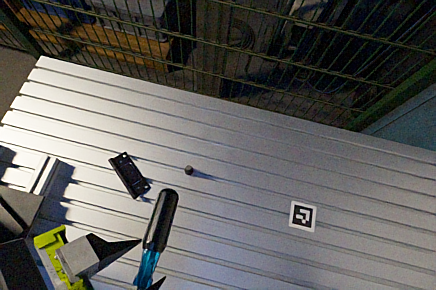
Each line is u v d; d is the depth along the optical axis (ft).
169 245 1.654
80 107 1.951
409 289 1.687
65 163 1.796
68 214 1.681
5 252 0.686
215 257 1.646
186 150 1.884
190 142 1.908
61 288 0.837
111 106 1.970
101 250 1.001
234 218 1.737
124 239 1.659
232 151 1.904
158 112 2.001
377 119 3.766
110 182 1.770
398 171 1.955
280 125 2.005
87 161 1.811
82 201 1.715
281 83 5.082
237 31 5.470
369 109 3.741
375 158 1.955
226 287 1.625
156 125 1.938
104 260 0.996
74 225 1.697
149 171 1.813
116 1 4.189
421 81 2.902
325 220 1.770
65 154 1.818
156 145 1.925
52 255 0.952
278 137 1.966
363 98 4.591
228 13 3.001
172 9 4.679
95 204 1.713
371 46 5.555
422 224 1.802
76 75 2.047
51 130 1.873
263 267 1.643
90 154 1.829
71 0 4.300
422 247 1.750
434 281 1.676
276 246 1.692
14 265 0.676
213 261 1.673
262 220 1.744
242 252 1.666
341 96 5.063
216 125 1.972
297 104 4.938
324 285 1.628
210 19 3.147
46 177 1.658
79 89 2.003
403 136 3.178
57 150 1.825
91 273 1.004
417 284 1.664
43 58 2.080
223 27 3.212
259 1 5.810
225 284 1.631
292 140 1.964
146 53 4.606
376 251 1.720
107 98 1.993
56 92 1.982
